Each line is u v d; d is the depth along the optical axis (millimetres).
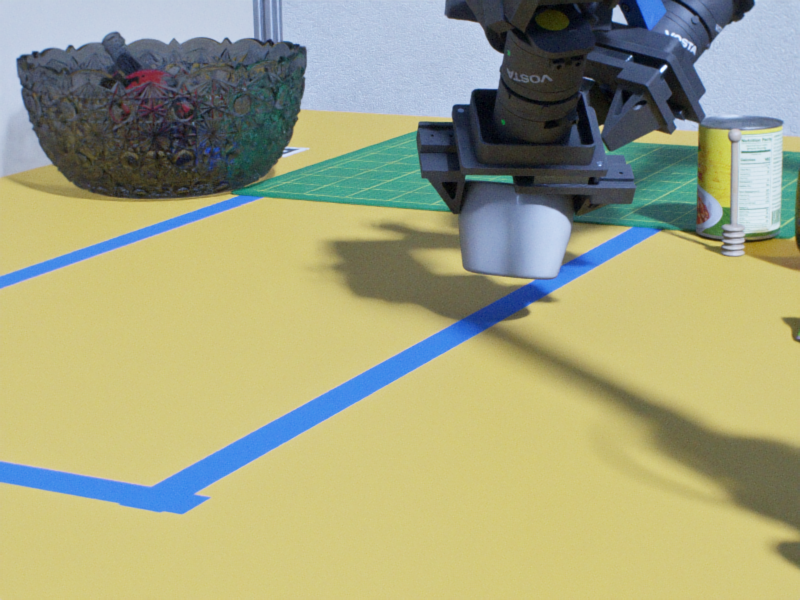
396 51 2528
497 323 1370
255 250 1634
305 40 2590
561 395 1189
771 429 1112
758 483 1020
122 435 1126
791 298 1425
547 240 1314
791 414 1140
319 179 1959
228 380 1238
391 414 1157
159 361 1287
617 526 960
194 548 942
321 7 2566
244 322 1388
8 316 1420
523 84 1234
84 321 1401
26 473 1060
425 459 1071
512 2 1188
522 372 1242
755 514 973
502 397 1187
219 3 2393
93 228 1744
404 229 1710
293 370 1258
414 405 1174
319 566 915
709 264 1544
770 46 2283
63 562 927
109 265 1587
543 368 1250
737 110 2322
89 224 1763
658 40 1351
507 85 1247
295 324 1379
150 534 963
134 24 2228
